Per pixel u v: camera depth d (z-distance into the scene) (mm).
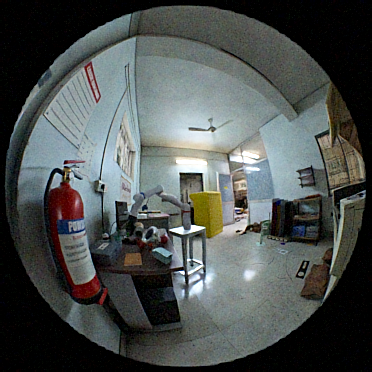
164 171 3608
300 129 1252
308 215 1103
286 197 1858
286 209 1565
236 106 1833
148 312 381
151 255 530
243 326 233
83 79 166
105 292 181
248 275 919
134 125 1893
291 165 1692
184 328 326
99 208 697
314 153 1047
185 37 449
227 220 3876
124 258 450
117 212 742
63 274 85
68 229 153
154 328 289
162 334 246
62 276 78
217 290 795
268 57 448
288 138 1644
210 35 385
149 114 2069
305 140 1203
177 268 409
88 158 527
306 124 1053
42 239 93
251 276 878
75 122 256
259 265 1045
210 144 3720
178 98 1700
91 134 511
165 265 428
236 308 466
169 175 3636
